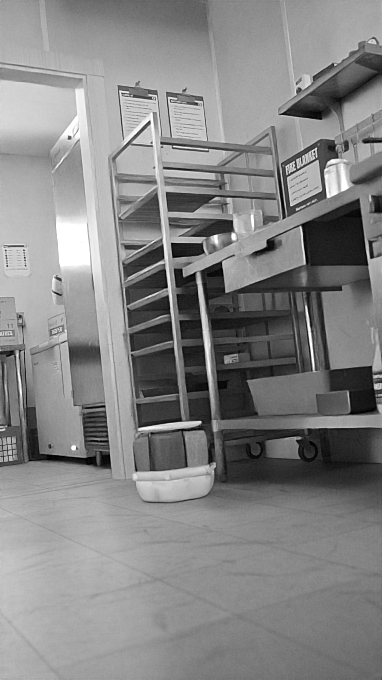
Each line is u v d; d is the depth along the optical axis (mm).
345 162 2008
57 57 3294
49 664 955
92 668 923
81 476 3537
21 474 4036
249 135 3496
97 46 3426
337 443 2997
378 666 832
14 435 4911
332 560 1347
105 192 3328
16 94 4671
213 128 3700
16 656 1001
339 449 2987
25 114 4998
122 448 3211
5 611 1237
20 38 3235
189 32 3704
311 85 2669
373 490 2125
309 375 2366
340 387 2337
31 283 5668
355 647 898
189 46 3693
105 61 3437
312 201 2935
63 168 4008
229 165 3684
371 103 2713
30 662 970
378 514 1747
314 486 2337
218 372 3333
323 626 988
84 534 1907
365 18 2716
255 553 1472
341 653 884
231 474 2931
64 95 4762
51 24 3321
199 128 3649
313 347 2992
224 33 3654
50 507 2516
